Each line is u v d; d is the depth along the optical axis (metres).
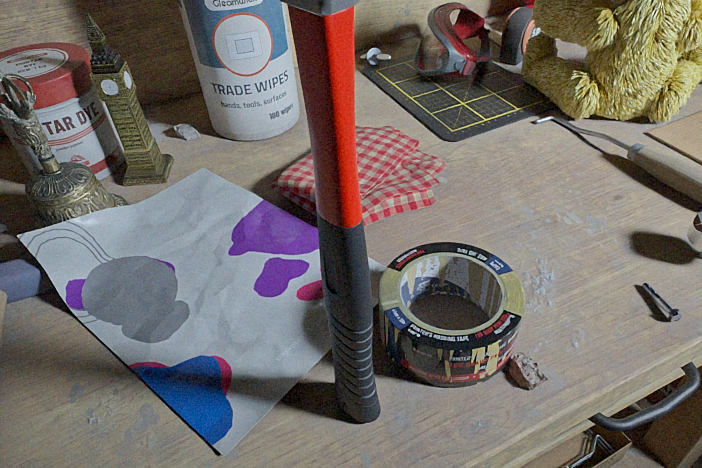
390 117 0.688
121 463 0.364
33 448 0.376
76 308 0.466
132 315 0.459
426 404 0.384
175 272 0.495
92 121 0.579
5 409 0.401
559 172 0.581
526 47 0.695
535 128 0.649
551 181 0.570
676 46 0.586
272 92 0.628
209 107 0.653
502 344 0.370
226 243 0.520
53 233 0.497
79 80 0.549
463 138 0.637
